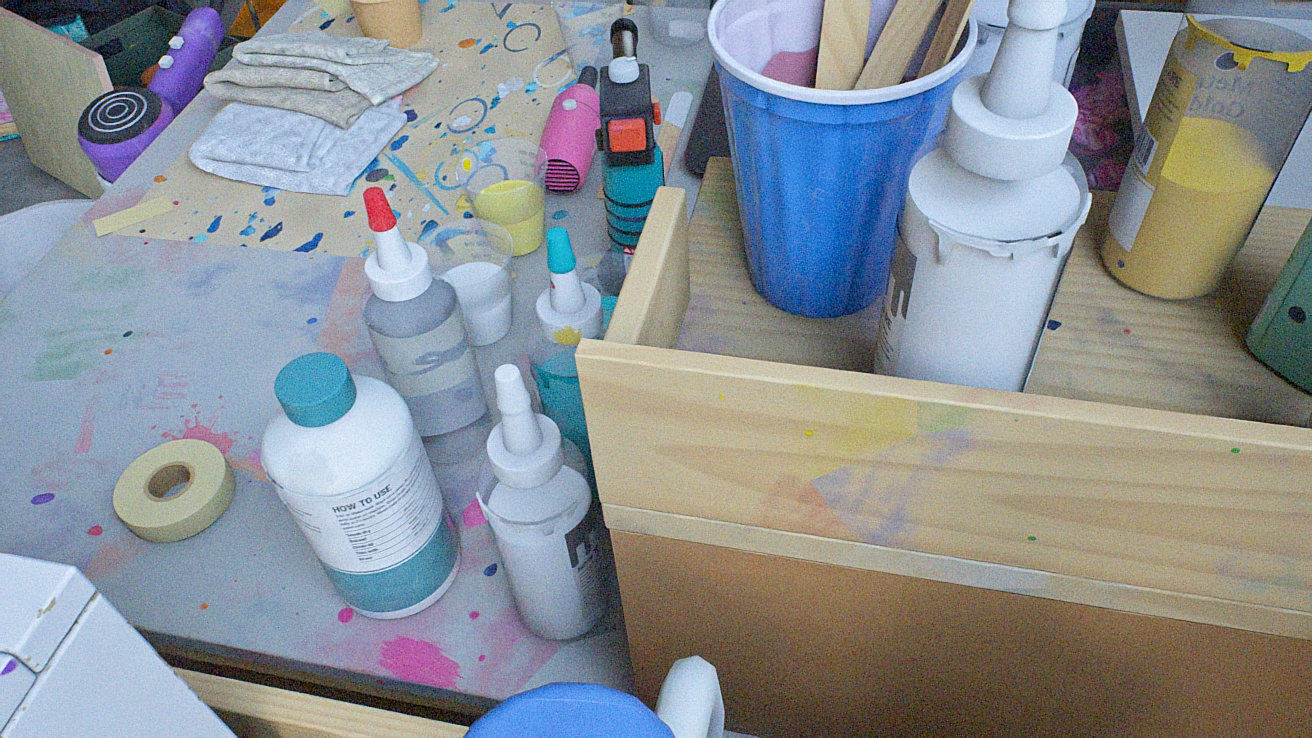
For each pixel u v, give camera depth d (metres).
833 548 0.352
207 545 0.587
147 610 0.560
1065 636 0.363
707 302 0.432
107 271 0.762
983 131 0.262
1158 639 0.351
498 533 0.470
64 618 0.300
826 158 0.346
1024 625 0.364
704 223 0.468
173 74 0.950
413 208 0.795
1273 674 0.352
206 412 0.659
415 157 0.842
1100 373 0.393
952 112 0.271
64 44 1.945
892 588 0.364
